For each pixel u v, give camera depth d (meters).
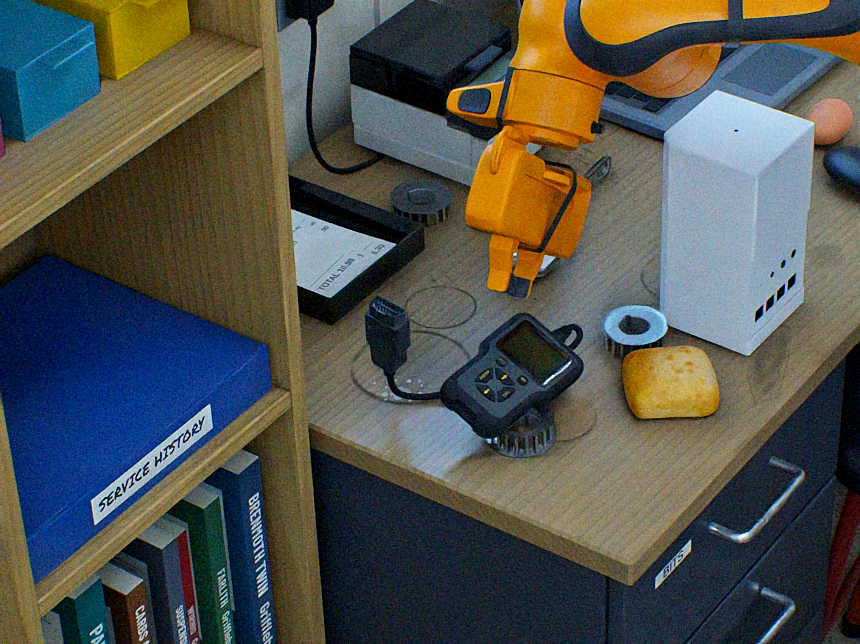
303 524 2.242
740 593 2.331
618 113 2.601
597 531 2.096
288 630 2.342
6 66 1.819
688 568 2.202
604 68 2.079
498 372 2.187
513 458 2.178
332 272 2.394
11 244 2.239
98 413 2.060
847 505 2.616
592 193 2.511
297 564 2.278
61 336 2.149
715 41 2.051
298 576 2.287
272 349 2.138
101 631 2.105
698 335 2.304
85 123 1.869
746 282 2.234
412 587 2.274
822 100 2.561
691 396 2.197
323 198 2.521
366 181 2.543
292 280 2.093
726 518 2.238
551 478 2.154
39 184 1.803
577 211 2.275
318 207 2.508
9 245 2.237
